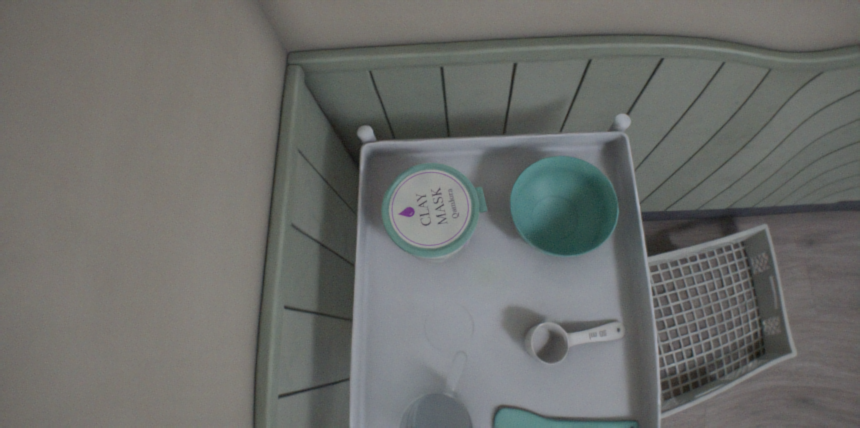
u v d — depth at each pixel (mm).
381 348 536
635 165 912
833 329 1182
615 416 493
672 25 510
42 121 191
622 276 541
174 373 310
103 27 230
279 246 481
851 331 1179
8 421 185
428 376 523
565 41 532
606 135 564
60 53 201
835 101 623
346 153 792
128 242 273
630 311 528
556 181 566
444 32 531
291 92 538
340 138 789
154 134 305
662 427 1162
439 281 555
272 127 511
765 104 650
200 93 367
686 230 1326
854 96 609
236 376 407
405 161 608
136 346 267
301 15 498
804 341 1177
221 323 389
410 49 544
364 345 537
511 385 513
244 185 442
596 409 498
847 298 1207
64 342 199
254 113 468
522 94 648
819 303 1207
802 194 1100
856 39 501
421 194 508
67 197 208
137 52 276
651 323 491
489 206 580
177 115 334
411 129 749
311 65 558
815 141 765
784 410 1125
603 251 551
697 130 758
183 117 342
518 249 560
